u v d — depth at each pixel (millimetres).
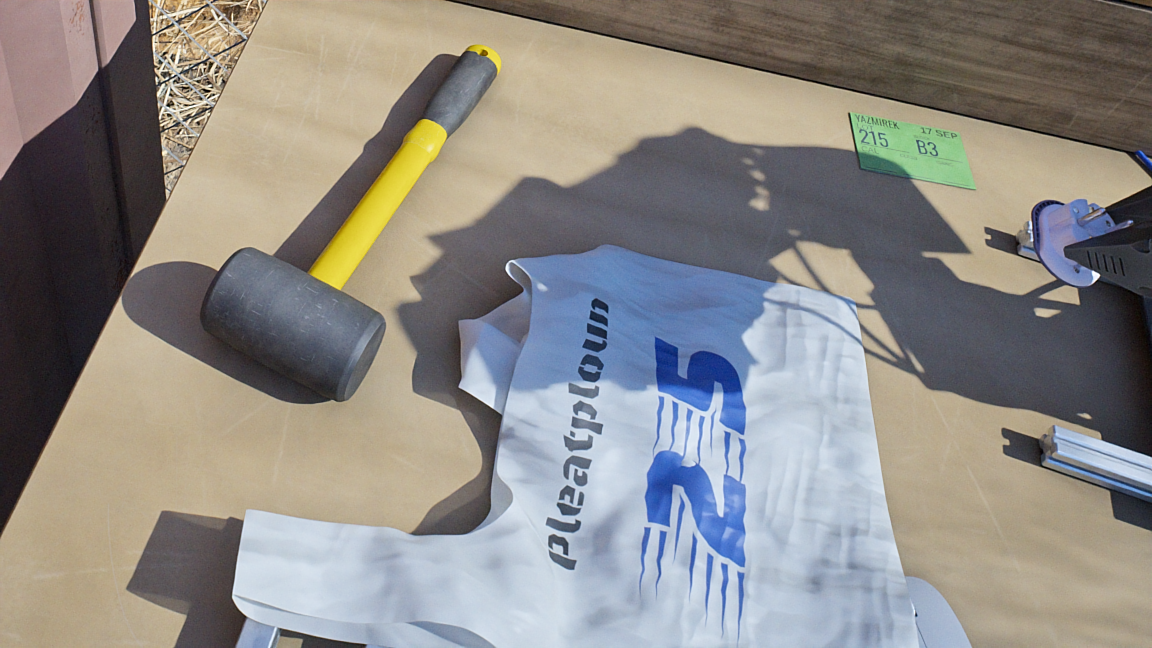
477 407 644
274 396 630
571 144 814
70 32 890
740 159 829
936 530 629
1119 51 835
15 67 872
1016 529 637
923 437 674
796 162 836
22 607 529
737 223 781
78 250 1063
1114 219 622
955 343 731
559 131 823
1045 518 645
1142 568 630
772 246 770
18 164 929
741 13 872
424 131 764
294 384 638
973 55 861
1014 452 675
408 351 665
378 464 609
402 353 663
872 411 682
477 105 830
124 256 1164
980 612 597
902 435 673
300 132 783
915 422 681
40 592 535
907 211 815
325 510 586
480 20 904
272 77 819
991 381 712
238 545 566
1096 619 604
